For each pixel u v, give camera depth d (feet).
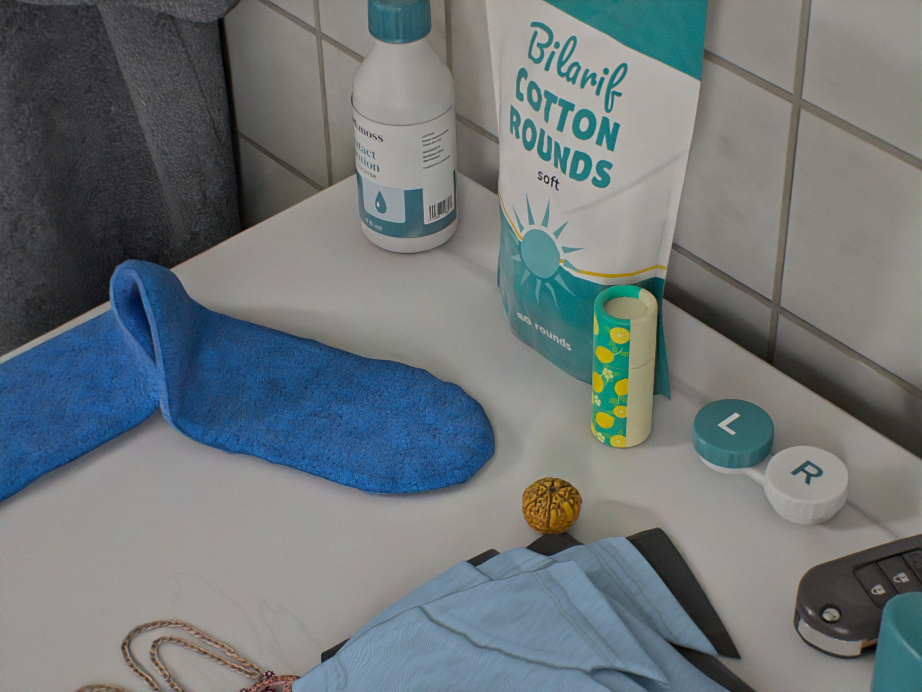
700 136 2.767
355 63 3.380
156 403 2.664
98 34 3.638
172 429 2.663
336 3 3.339
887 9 2.389
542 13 2.487
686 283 2.948
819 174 2.615
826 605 2.310
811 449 2.530
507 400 2.692
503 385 2.716
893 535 2.476
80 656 2.354
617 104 2.428
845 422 2.641
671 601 2.364
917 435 2.704
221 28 3.687
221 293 2.891
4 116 3.458
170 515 2.535
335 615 2.395
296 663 2.337
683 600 2.388
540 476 2.575
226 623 2.389
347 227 3.009
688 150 2.405
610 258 2.546
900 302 2.608
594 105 2.453
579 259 2.576
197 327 2.759
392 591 2.423
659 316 2.608
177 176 3.692
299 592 2.426
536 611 2.285
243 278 2.917
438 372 2.741
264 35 3.576
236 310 2.859
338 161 3.579
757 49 2.597
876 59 2.441
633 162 2.448
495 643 2.243
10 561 2.479
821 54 2.510
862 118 2.506
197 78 3.576
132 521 2.529
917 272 2.558
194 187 3.712
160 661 2.345
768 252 2.769
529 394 2.701
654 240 2.524
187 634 2.377
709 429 2.565
